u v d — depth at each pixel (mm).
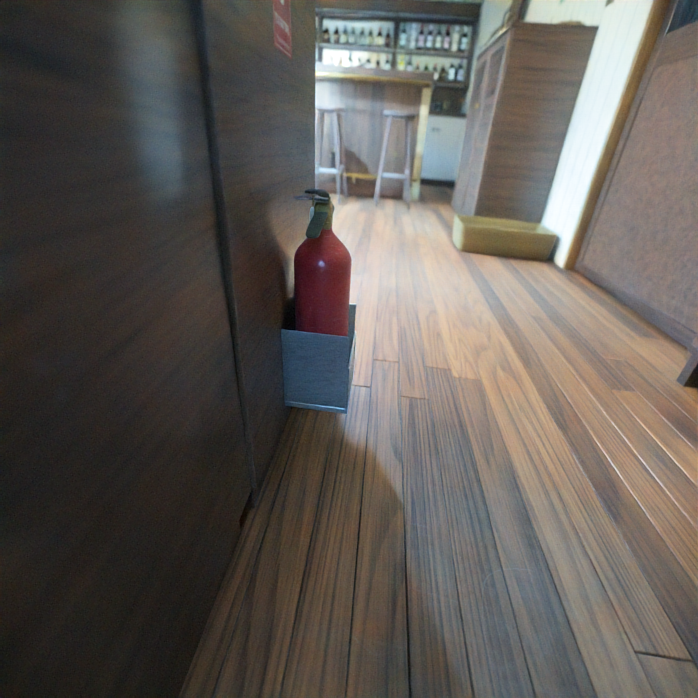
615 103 1654
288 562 531
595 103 1817
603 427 846
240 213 387
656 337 1304
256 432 518
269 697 402
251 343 463
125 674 267
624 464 748
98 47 192
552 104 2021
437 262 1913
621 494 680
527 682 430
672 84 1397
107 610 240
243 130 373
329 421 801
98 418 216
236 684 410
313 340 607
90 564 221
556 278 1835
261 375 518
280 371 627
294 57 533
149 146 239
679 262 1288
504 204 2299
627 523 626
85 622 221
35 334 171
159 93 245
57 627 200
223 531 439
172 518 314
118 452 237
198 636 435
